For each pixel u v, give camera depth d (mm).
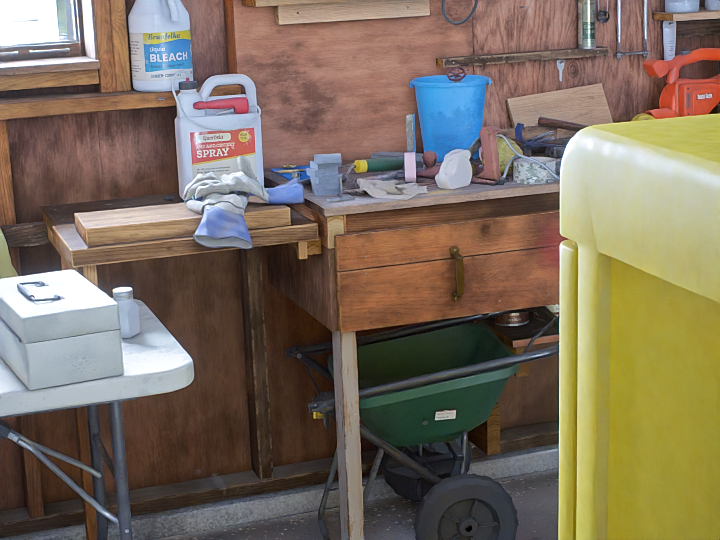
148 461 3811
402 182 3320
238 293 3798
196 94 3412
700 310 1416
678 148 1429
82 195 3605
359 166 3412
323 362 3922
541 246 3302
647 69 3808
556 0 3824
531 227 3283
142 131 3623
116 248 3010
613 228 1529
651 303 1503
